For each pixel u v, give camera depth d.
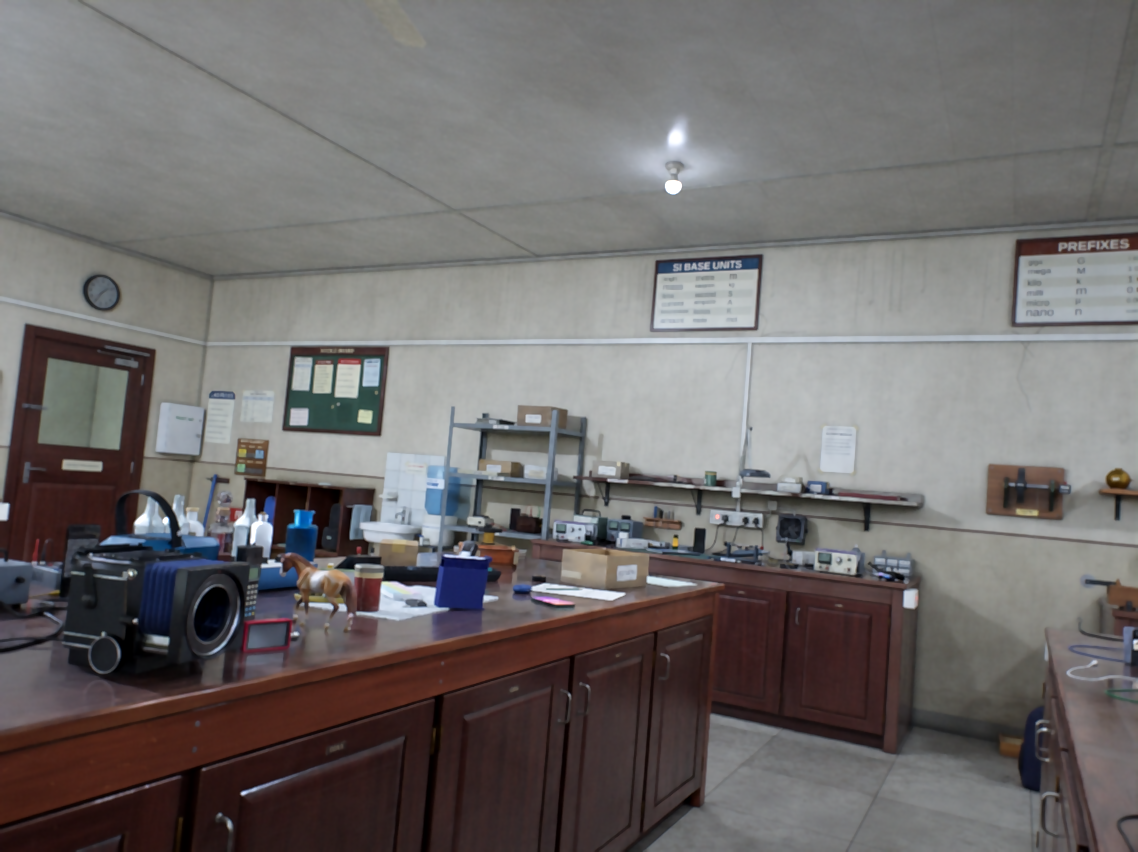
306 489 7.477
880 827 3.376
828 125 3.918
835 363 5.468
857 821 3.418
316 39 3.527
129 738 1.194
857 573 4.764
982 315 5.093
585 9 3.136
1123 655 2.476
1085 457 4.777
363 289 7.427
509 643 2.077
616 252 6.258
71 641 1.363
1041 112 3.635
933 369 5.191
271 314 7.932
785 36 3.205
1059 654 2.386
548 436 6.412
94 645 1.324
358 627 1.894
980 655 4.925
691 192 4.923
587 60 3.506
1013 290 5.014
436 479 6.485
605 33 3.288
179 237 6.923
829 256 5.553
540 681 2.217
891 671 4.455
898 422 5.255
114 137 4.840
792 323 5.624
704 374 5.877
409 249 6.704
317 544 7.111
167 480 8.011
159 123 4.575
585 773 2.474
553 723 2.289
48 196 6.113
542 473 6.086
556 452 6.366
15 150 5.205
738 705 4.802
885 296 5.364
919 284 5.276
